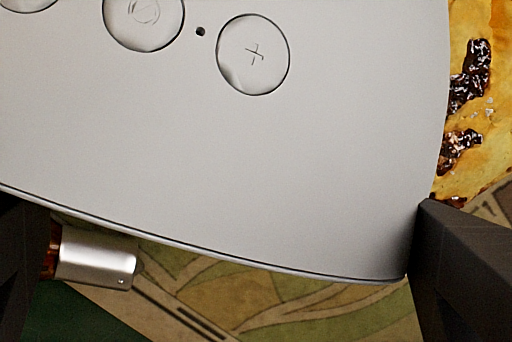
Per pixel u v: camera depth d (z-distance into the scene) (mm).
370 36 154
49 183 129
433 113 169
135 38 134
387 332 350
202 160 136
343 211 149
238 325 346
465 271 147
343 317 347
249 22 141
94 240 317
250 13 141
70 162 130
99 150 131
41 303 340
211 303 342
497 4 285
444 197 301
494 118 289
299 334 349
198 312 343
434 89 170
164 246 332
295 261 143
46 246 170
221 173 137
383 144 155
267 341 349
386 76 156
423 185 170
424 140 167
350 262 152
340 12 150
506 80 285
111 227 130
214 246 136
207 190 136
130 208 131
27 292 160
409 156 162
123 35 134
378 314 347
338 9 150
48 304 340
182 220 134
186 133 135
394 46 158
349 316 347
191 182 135
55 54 131
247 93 140
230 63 139
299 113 143
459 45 278
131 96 133
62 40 132
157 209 133
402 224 164
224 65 138
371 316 347
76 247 313
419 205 169
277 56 142
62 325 344
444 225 157
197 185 135
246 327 347
